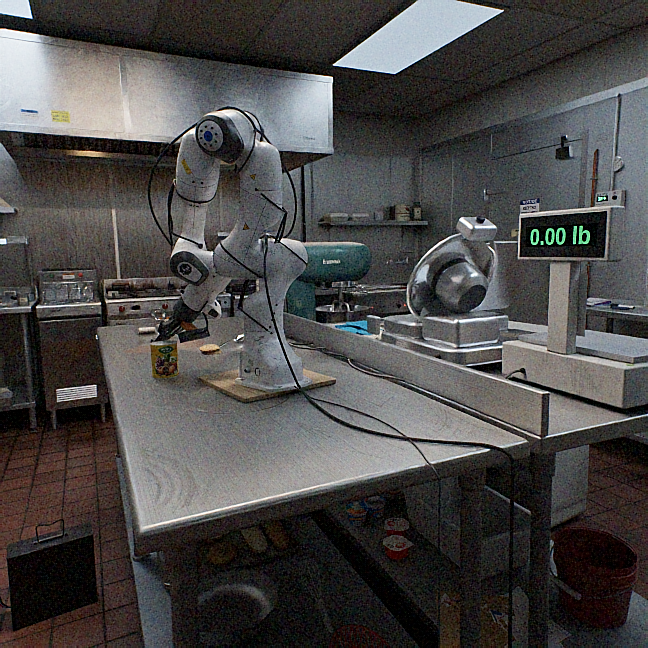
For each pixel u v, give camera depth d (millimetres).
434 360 1305
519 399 1055
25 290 4171
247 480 849
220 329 2432
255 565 1702
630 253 3491
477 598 1083
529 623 1154
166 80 3428
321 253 2670
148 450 986
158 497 799
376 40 3388
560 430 1051
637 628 1459
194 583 826
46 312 3599
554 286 1274
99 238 4381
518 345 1394
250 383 1367
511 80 4309
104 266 4421
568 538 1614
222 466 906
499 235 4544
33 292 4152
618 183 3533
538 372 1337
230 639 1315
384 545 1801
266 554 1757
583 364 1215
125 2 2872
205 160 1325
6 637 1778
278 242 1386
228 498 790
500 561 1671
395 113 5309
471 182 4817
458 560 1718
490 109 4541
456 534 1697
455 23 3165
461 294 1572
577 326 1263
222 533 757
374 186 5419
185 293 1529
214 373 1578
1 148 4031
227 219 4812
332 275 2717
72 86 3212
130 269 4510
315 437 1033
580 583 1456
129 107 3354
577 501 2368
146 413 1208
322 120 3914
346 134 5218
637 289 3465
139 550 713
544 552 1112
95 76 3257
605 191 3621
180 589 813
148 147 4227
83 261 4350
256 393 1305
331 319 2761
